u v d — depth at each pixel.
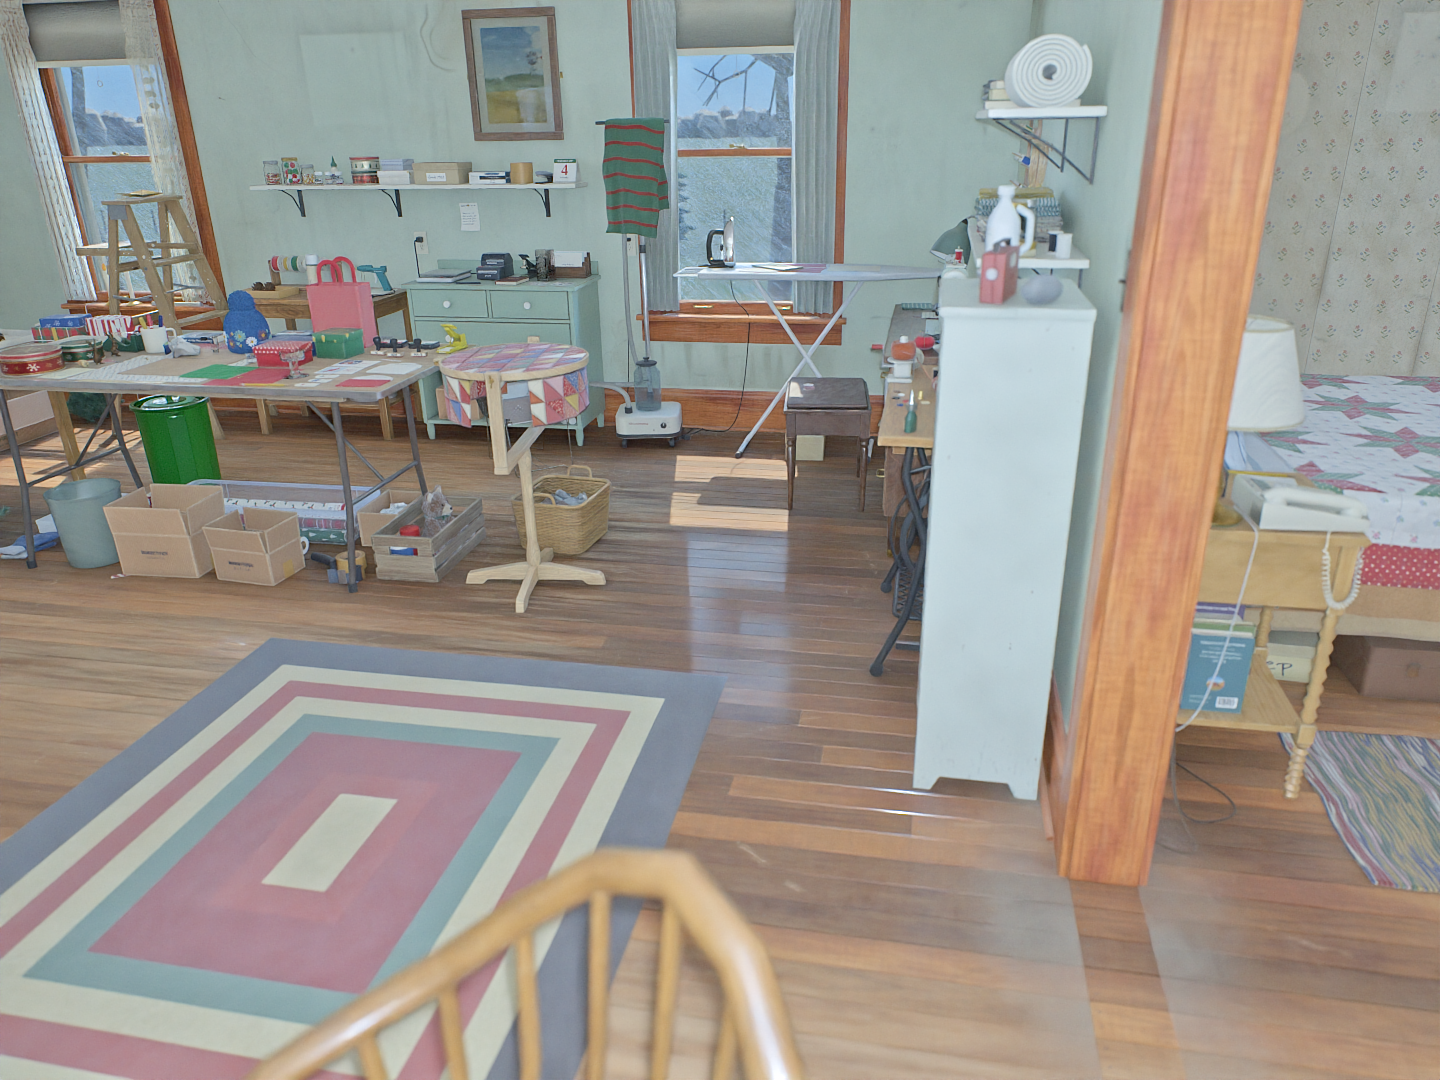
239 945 2.017
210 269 5.504
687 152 4.962
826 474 4.683
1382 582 2.635
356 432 5.451
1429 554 2.598
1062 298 2.103
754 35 4.651
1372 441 2.982
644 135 4.635
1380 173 4.409
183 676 3.030
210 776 2.549
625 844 2.284
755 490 4.493
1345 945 1.981
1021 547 2.190
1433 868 2.170
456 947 1.017
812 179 4.821
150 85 5.232
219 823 2.375
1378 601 2.661
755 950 0.851
